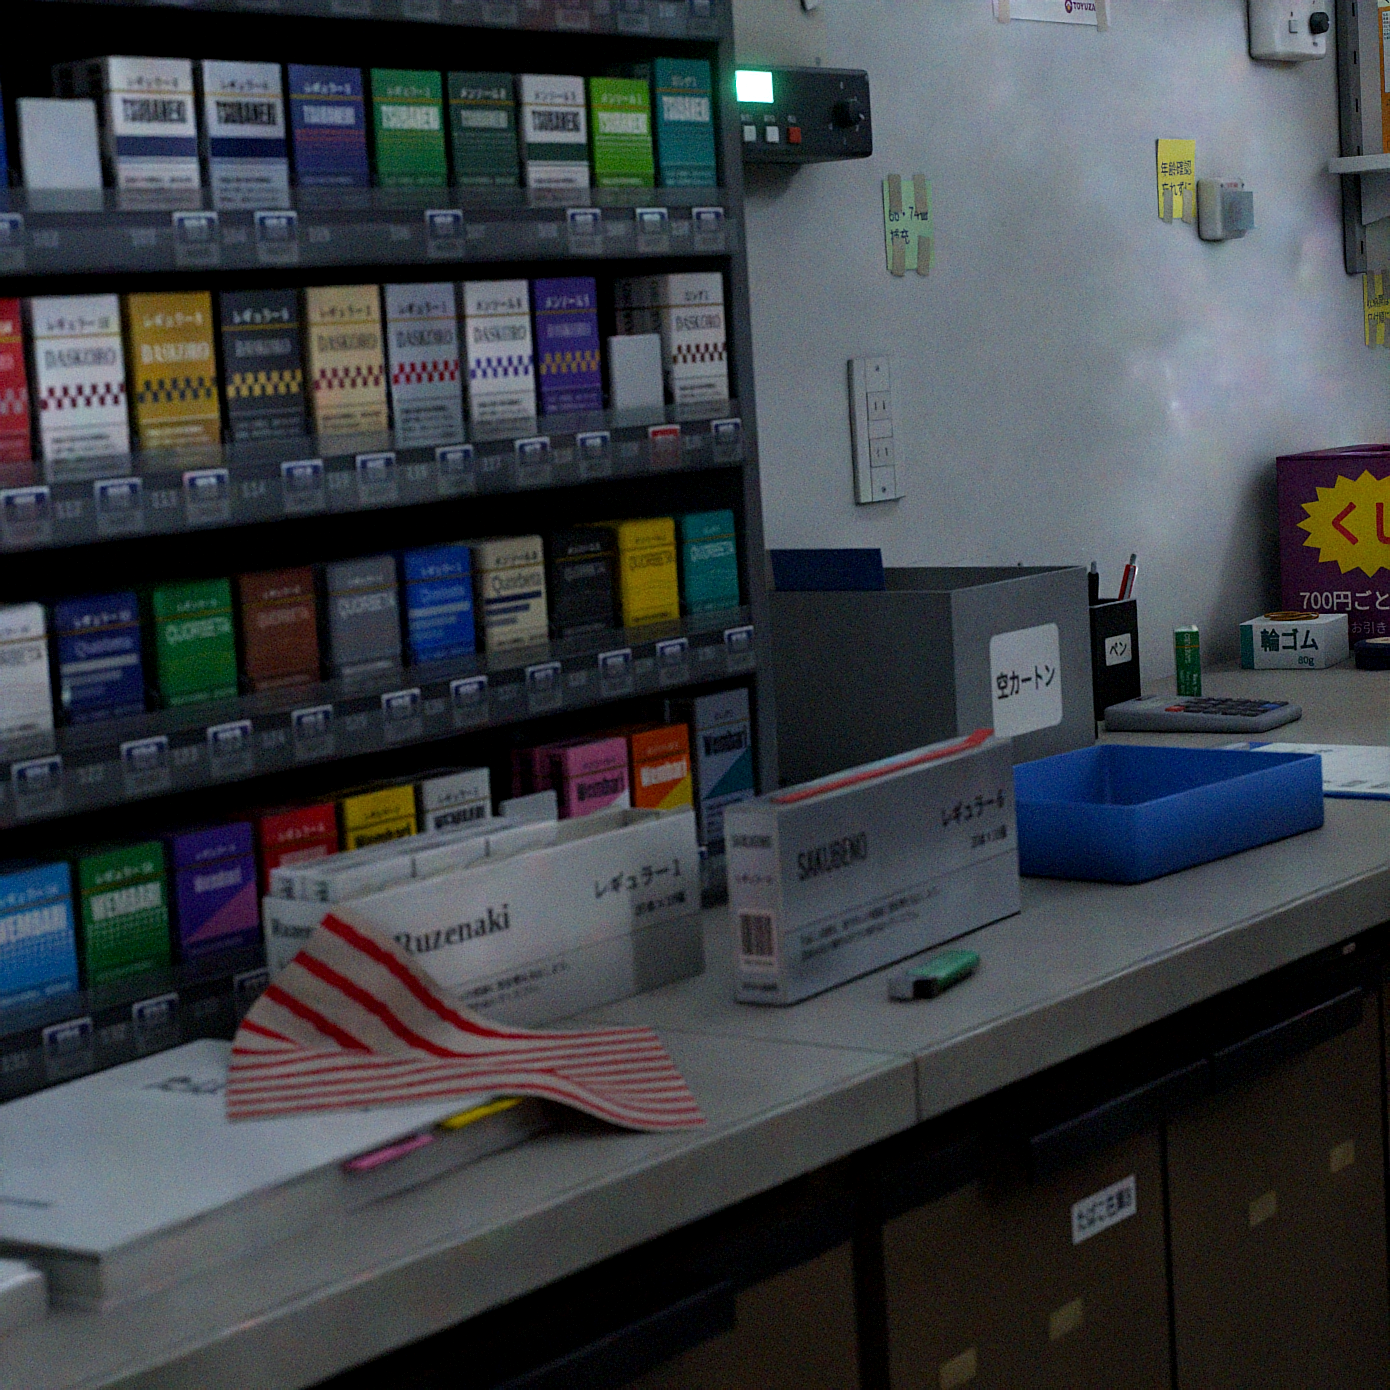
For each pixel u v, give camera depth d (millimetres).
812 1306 1544
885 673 2352
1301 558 3177
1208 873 1992
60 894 1556
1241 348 3180
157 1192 1285
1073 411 2916
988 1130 1666
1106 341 2962
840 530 2616
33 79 1896
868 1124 1515
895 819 1770
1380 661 3008
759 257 2517
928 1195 1620
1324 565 3163
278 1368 1196
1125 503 2997
